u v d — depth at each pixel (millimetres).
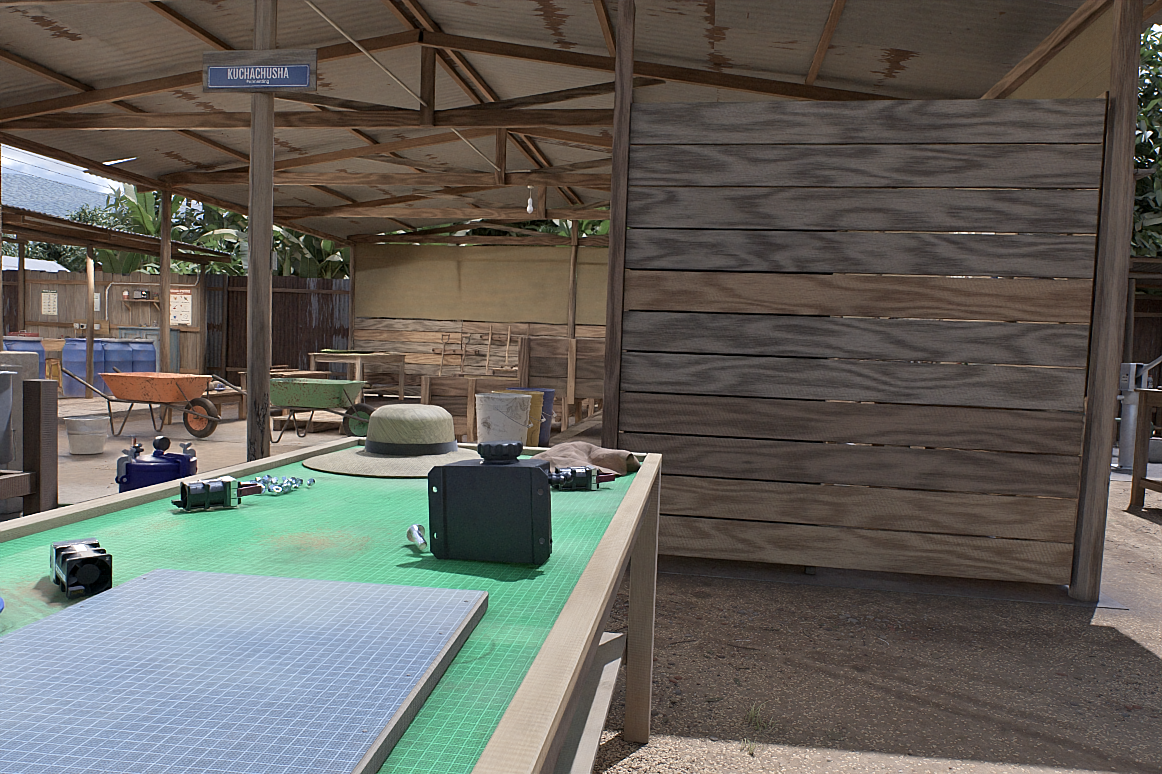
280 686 570
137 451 3446
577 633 703
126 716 518
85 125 6206
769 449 3398
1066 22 3571
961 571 3303
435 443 1696
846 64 4890
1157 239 16259
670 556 3649
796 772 1812
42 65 5637
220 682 573
